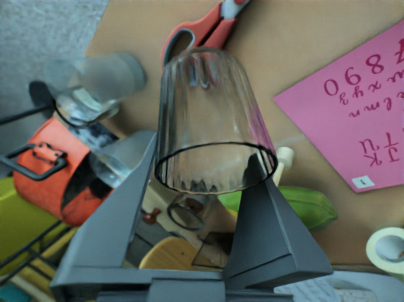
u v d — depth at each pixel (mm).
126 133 390
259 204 139
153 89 309
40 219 2541
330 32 193
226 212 400
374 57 188
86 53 322
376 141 226
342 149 245
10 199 2292
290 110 243
